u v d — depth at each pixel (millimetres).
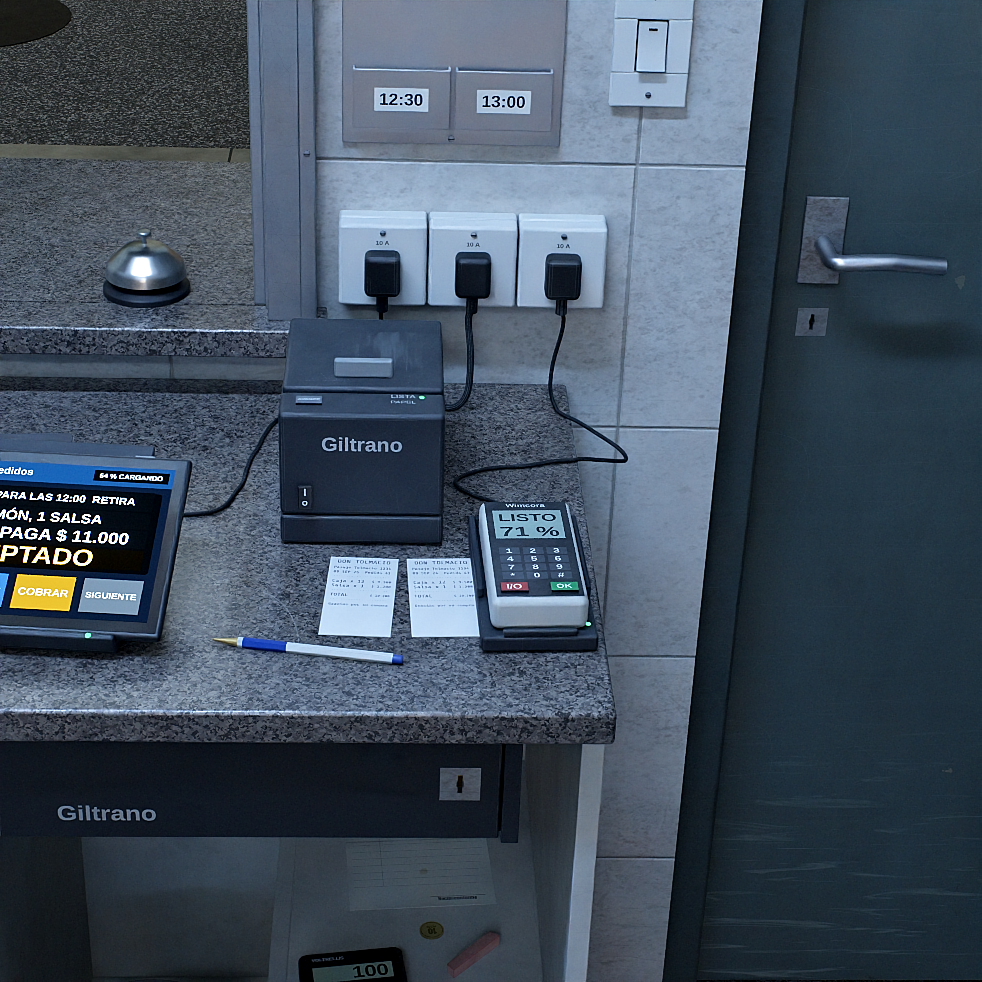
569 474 1861
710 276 1976
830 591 2272
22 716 1514
